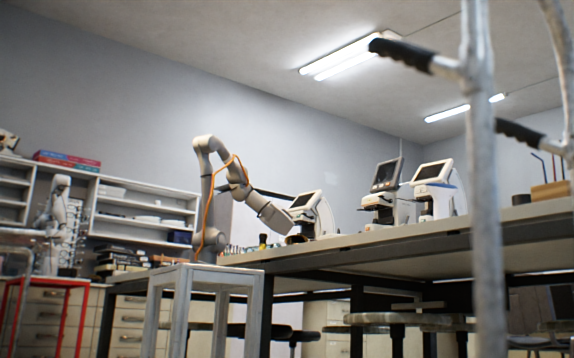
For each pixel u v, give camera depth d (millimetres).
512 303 3418
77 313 4529
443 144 8477
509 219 1602
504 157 7688
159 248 5707
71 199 4919
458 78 759
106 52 5781
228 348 5303
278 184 6824
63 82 5440
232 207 5882
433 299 2886
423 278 2919
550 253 2123
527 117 7576
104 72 5723
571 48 1074
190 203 5949
